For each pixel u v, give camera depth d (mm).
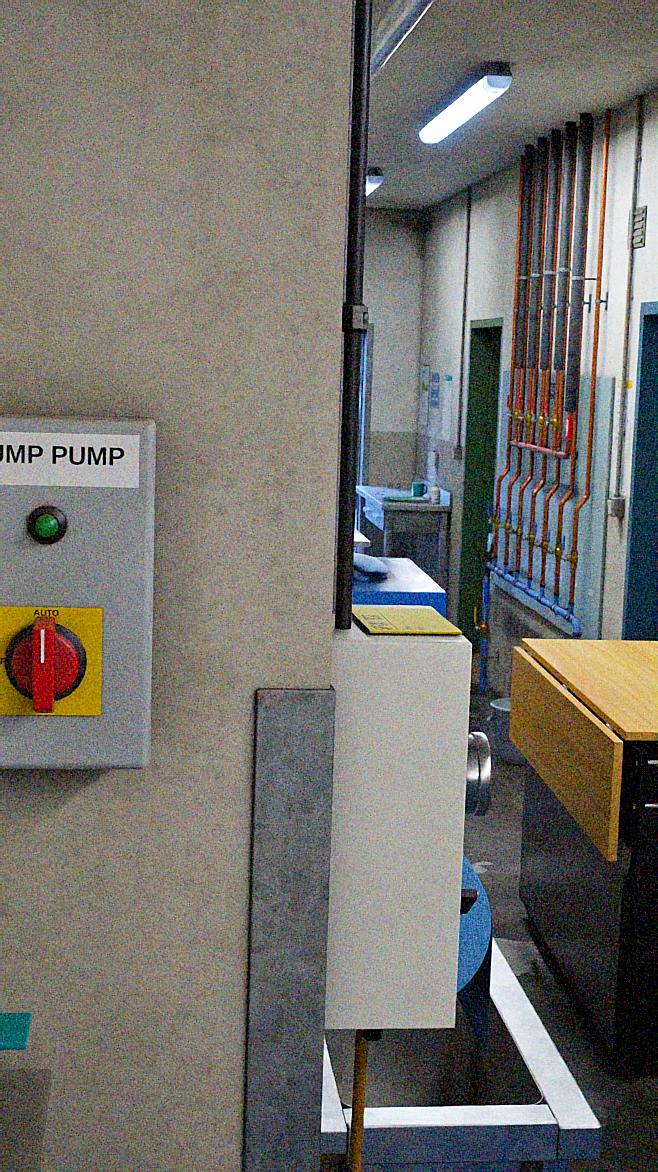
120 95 1031
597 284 6965
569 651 5119
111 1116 1127
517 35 5392
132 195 1041
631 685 4605
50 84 1026
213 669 1090
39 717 1011
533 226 8381
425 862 1141
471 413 10074
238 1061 1131
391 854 1138
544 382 7685
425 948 1150
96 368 1054
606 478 6893
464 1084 2489
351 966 1146
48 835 1094
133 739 1020
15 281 1040
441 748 1131
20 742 1012
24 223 1036
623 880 4114
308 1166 1144
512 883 5752
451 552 10524
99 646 1007
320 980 1125
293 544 1084
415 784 1132
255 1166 1139
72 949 1107
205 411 1065
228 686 1093
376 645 1115
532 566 8196
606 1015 4246
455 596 10359
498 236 9239
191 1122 1134
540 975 4899
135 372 1057
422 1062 2486
